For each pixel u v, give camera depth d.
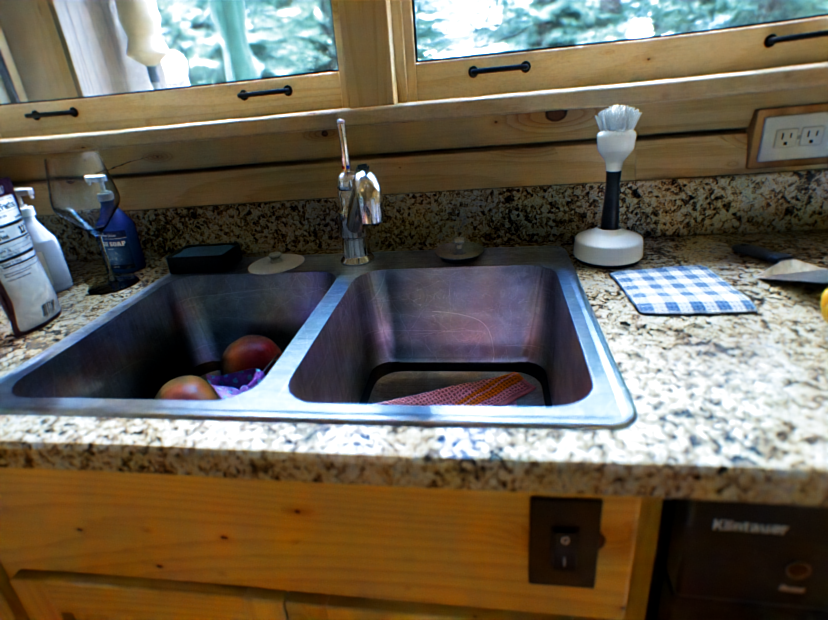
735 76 0.800
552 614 0.565
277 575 0.591
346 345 0.803
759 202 0.878
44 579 0.671
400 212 0.985
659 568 0.550
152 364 0.886
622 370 0.540
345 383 0.787
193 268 0.961
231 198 1.058
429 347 0.933
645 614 0.551
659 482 0.413
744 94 0.843
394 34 0.922
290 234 1.039
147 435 0.510
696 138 0.893
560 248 0.907
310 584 0.588
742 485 0.402
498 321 0.894
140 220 1.081
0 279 0.741
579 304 0.692
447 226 0.982
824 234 0.862
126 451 0.496
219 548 0.588
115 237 0.985
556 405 0.767
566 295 0.723
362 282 0.886
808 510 0.416
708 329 0.603
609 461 0.419
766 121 0.843
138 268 1.021
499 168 0.956
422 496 0.507
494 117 0.917
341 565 0.566
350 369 0.817
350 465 0.457
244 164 1.045
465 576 0.543
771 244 0.842
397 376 0.937
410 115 0.898
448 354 0.932
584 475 0.421
